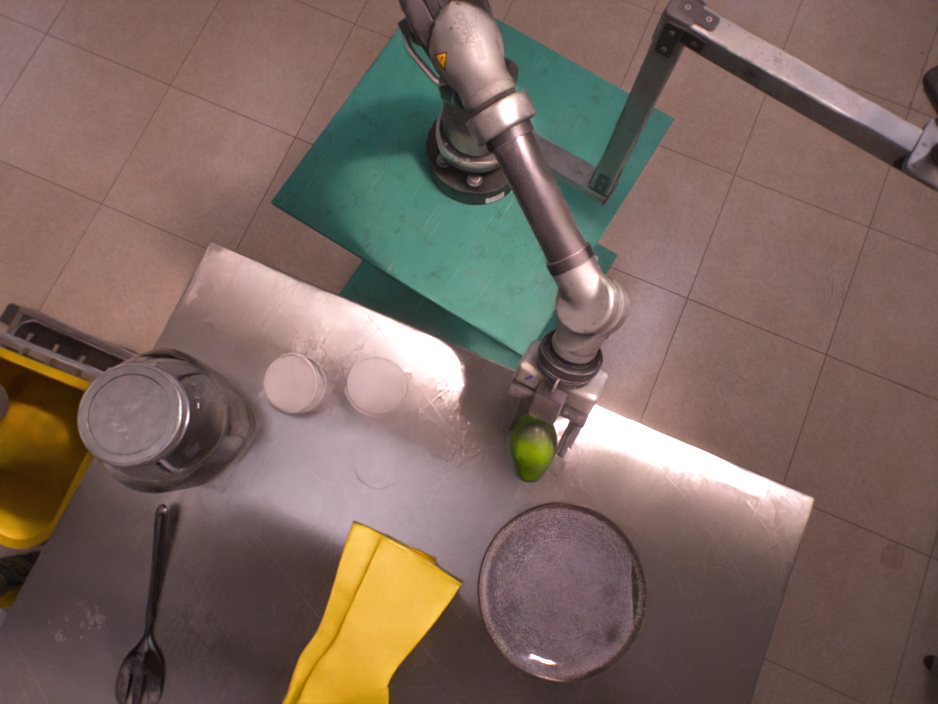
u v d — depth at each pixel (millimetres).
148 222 1838
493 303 1043
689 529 823
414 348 862
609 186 954
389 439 839
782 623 1660
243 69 1933
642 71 707
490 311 1041
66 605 795
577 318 609
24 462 1239
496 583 798
